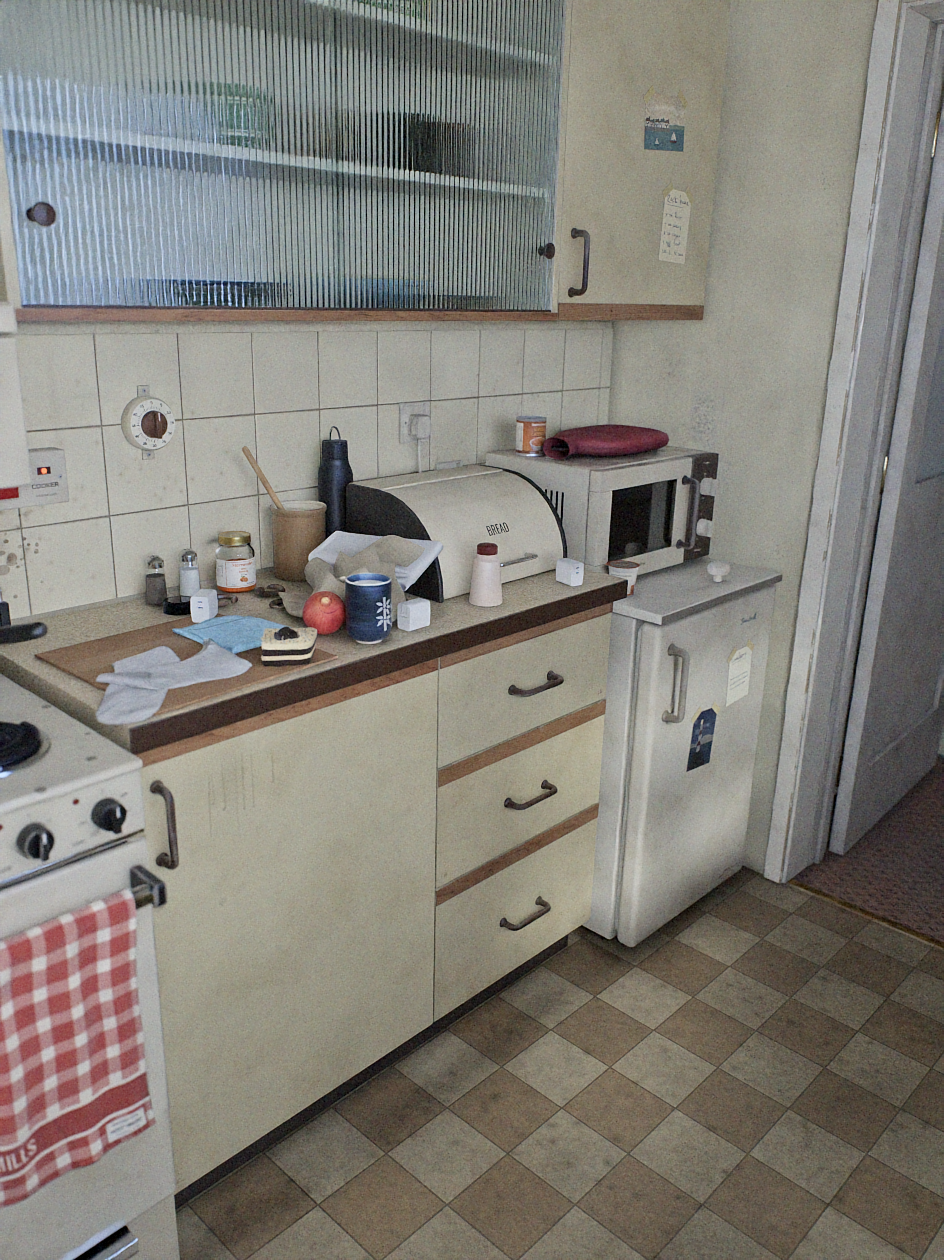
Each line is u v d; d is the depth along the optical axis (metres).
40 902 1.200
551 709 2.027
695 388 2.555
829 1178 1.783
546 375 2.533
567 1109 1.920
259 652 1.580
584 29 1.930
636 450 2.316
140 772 1.265
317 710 1.576
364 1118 1.887
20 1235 1.290
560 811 2.137
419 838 1.826
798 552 2.458
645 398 2.662
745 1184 1.767
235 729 1.468
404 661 1.647
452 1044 2.078
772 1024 2.159
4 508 1.611
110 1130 1.277
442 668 1.760
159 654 1.532
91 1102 1.241
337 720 1.612
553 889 2.189
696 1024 2.153
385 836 1.759
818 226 2.260
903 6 2.051
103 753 1.268
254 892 1.571
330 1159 1.796
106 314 1.393
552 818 2.122
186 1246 1.626
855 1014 2.196
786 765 2.589
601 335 2.653
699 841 2.446
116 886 1.271
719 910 2.558
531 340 2.463
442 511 1.926
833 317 2.280
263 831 1.555
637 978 2.294
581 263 2.081
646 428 2.417
